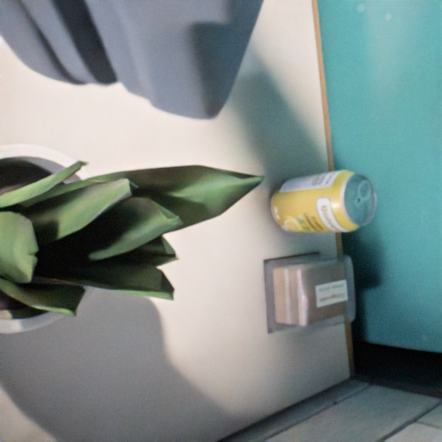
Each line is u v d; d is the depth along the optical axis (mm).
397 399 611
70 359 448
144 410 487
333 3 784
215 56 56
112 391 469
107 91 503
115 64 57
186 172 277
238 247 587
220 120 592
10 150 345
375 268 732
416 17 685
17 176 360
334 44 783
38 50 57
